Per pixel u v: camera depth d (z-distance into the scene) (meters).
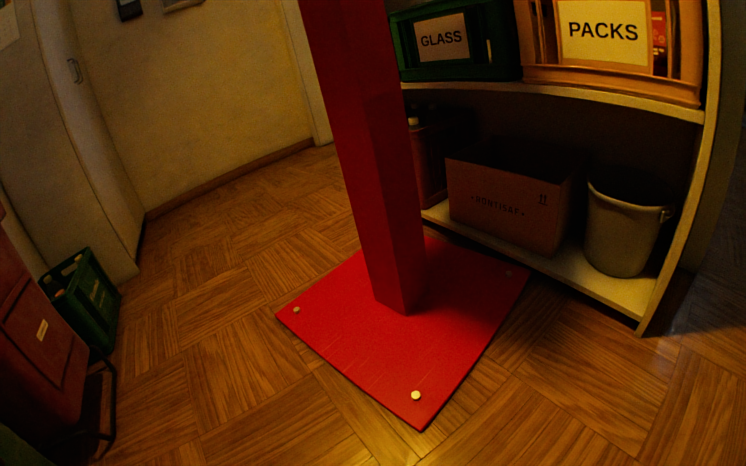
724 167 0.357
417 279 0.687
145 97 1.552
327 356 0.647
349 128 0.502
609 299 0.510
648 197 0.527
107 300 0.924
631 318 0.505
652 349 0.425
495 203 0.737
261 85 1.954
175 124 1.731
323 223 1.201
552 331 0.561
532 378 0.491
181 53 1.572
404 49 0.756
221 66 1.752
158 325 0.873
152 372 0.698
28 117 0.714
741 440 0.168
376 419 0.510
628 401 0.371
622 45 0.305
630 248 0.489
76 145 0.890
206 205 1.765
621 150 0.598
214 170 1.994
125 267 1.173
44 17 0.642
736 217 0.568
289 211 1.374
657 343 0.429
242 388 0.623
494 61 0.532
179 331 0.830
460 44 0.574
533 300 0.647
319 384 0.603
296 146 2.260
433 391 0.520
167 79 1.590
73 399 0.457
